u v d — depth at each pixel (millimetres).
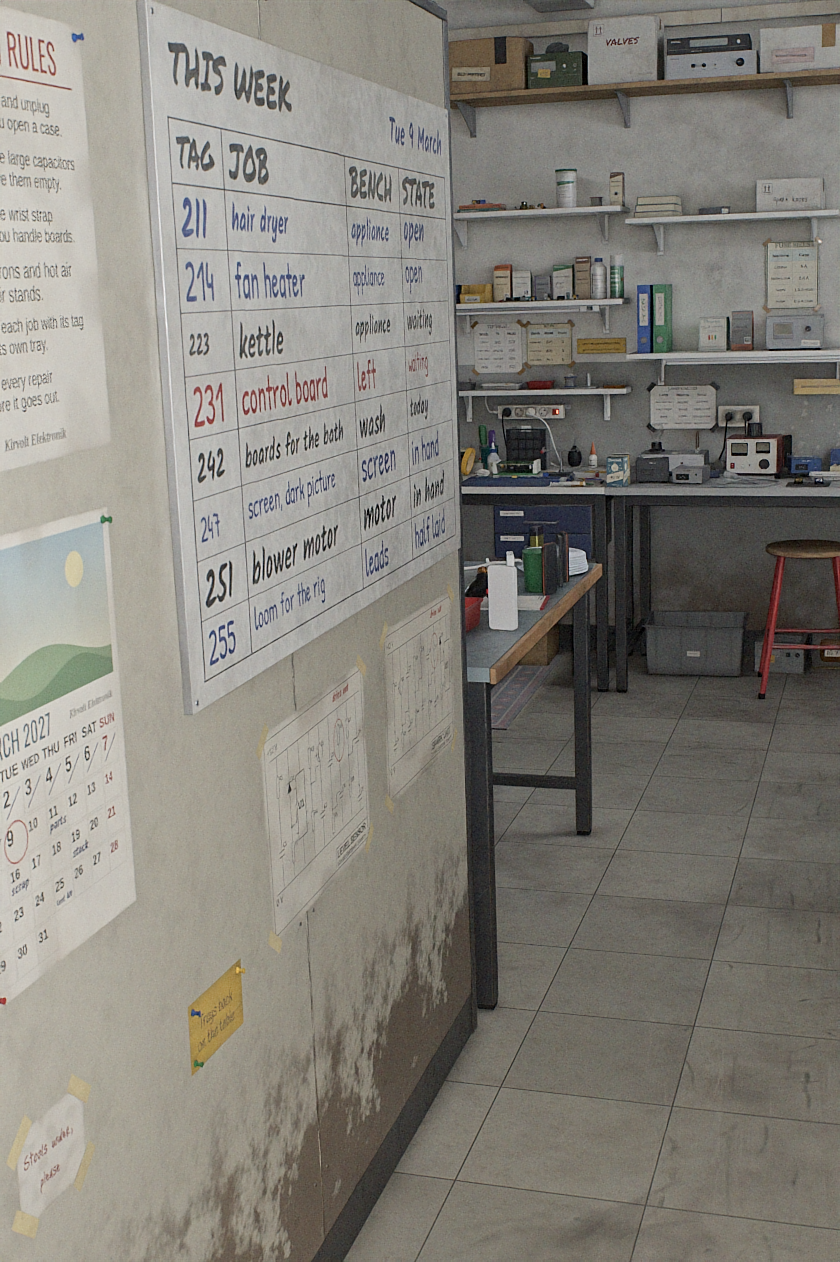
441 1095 2931
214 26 1809
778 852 4118
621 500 5636
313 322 2151
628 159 6015
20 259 1443
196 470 1801
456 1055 3062
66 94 1513
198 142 1778
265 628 2016
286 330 2056
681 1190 2590
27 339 1459
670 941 3585
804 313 5951
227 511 1889
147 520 1711
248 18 1933
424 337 2665
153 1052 1761
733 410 6060
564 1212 2541
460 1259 2425
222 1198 1961
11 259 1428
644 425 6221
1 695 1435
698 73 5630
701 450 6017
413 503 2631
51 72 1484
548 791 4690
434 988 2890
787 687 5787
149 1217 1761
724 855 4112
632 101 5963
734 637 5927
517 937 3639
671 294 6031
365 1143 2518
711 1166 2658
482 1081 2978
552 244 6170
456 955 3035
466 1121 2835
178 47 1720
